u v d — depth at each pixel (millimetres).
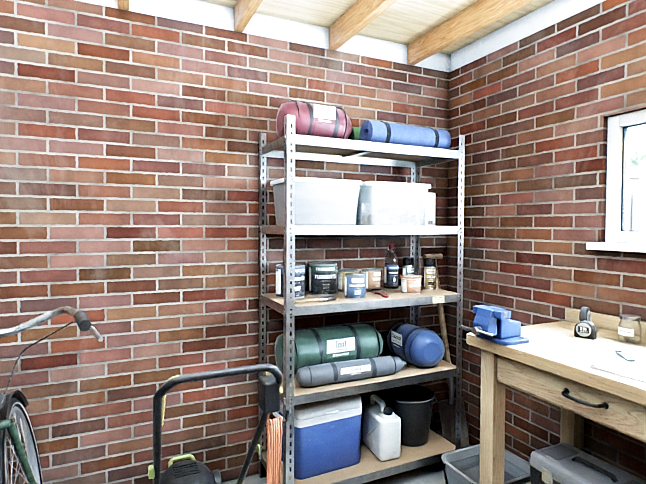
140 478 2086
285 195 1932
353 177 2534
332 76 2462
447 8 2226
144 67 2052
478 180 2584
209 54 2175
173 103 2110
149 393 2095
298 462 2069
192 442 2185
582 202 2004
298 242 2399
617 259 1864
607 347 1606
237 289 2263
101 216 1991
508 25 2394
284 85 2344
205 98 2172
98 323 1996
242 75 2247
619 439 1861
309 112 2065
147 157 2067
